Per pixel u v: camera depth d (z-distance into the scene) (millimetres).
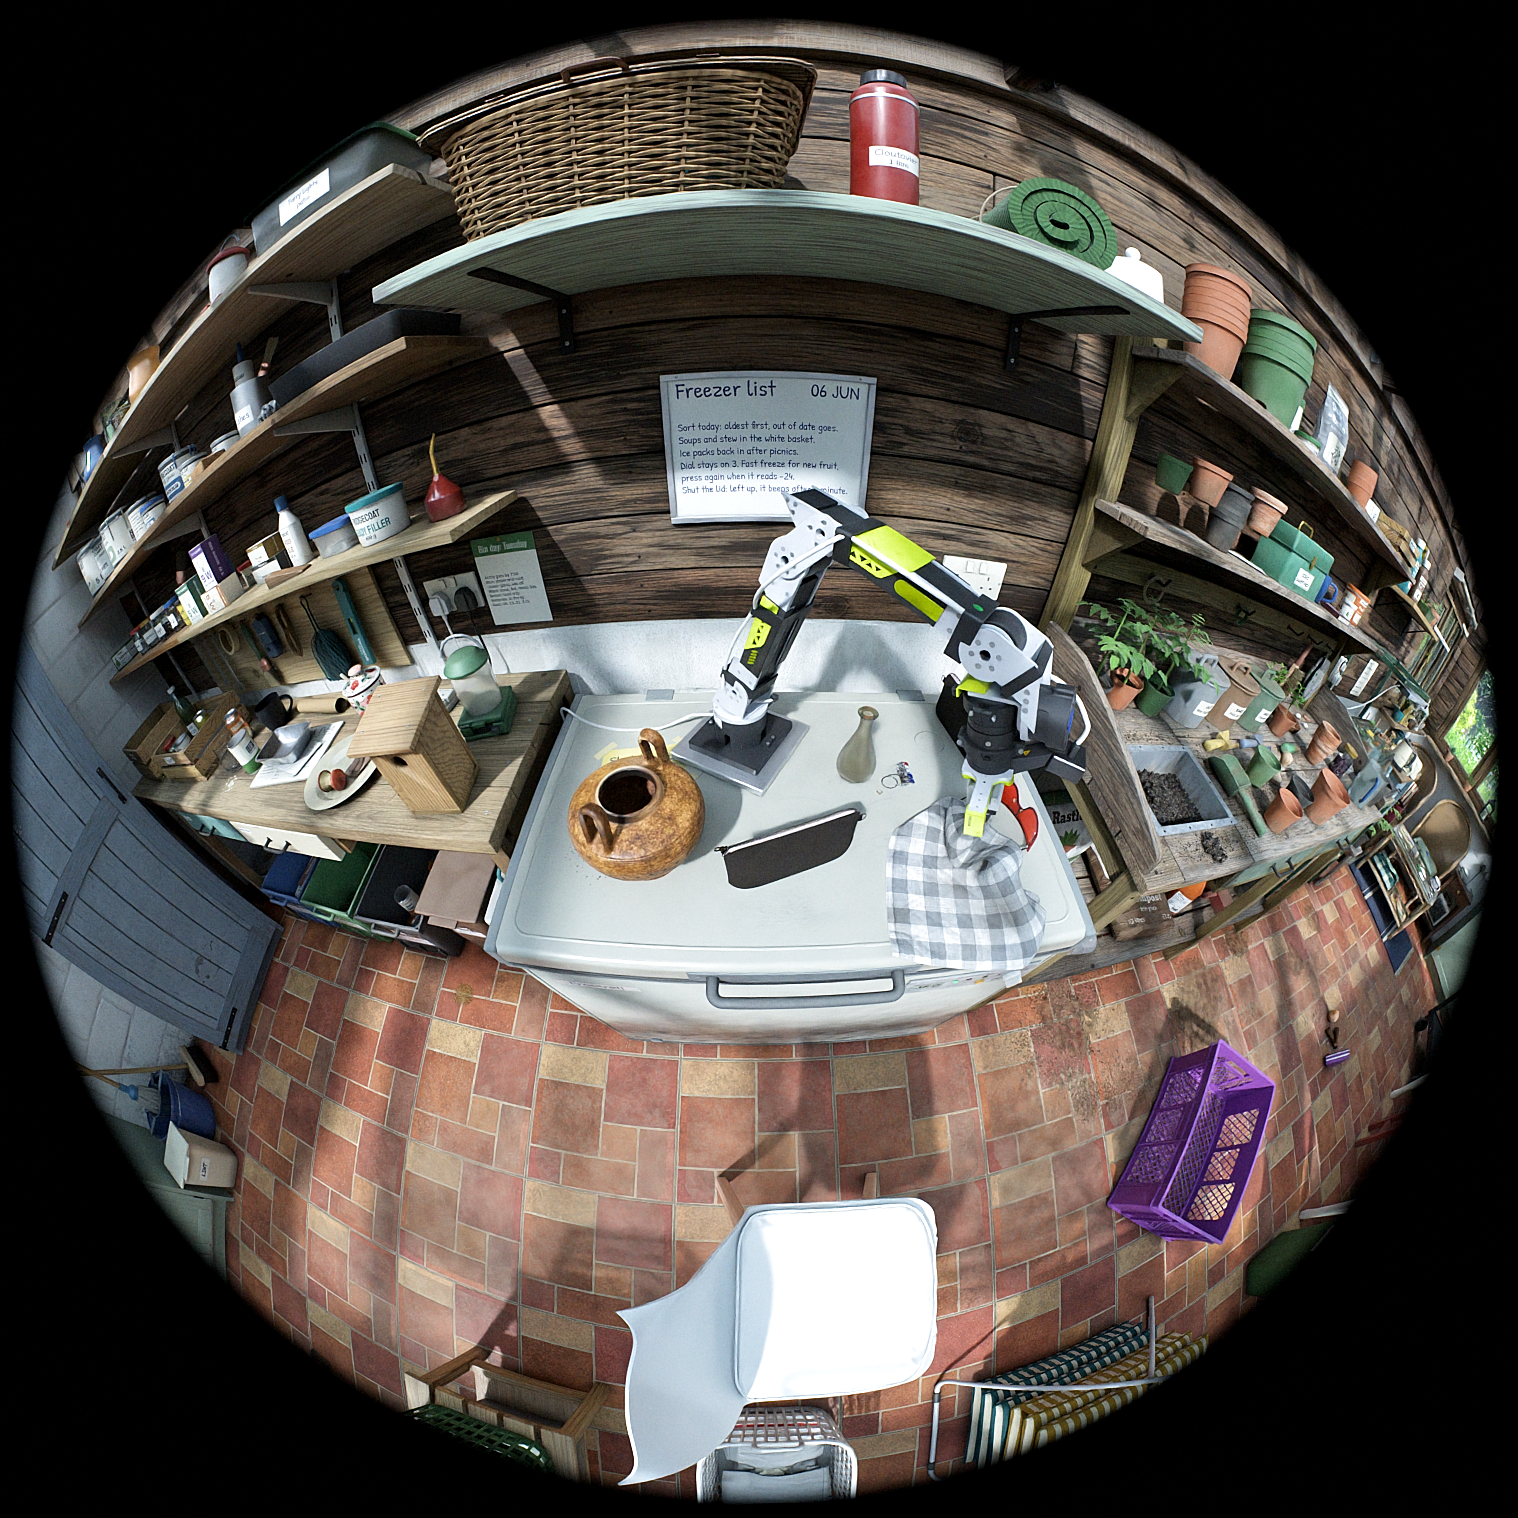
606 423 608
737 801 747
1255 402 276
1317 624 714
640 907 612
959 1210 769
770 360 540
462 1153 843
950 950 556
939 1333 482
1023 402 546
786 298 459
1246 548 632
